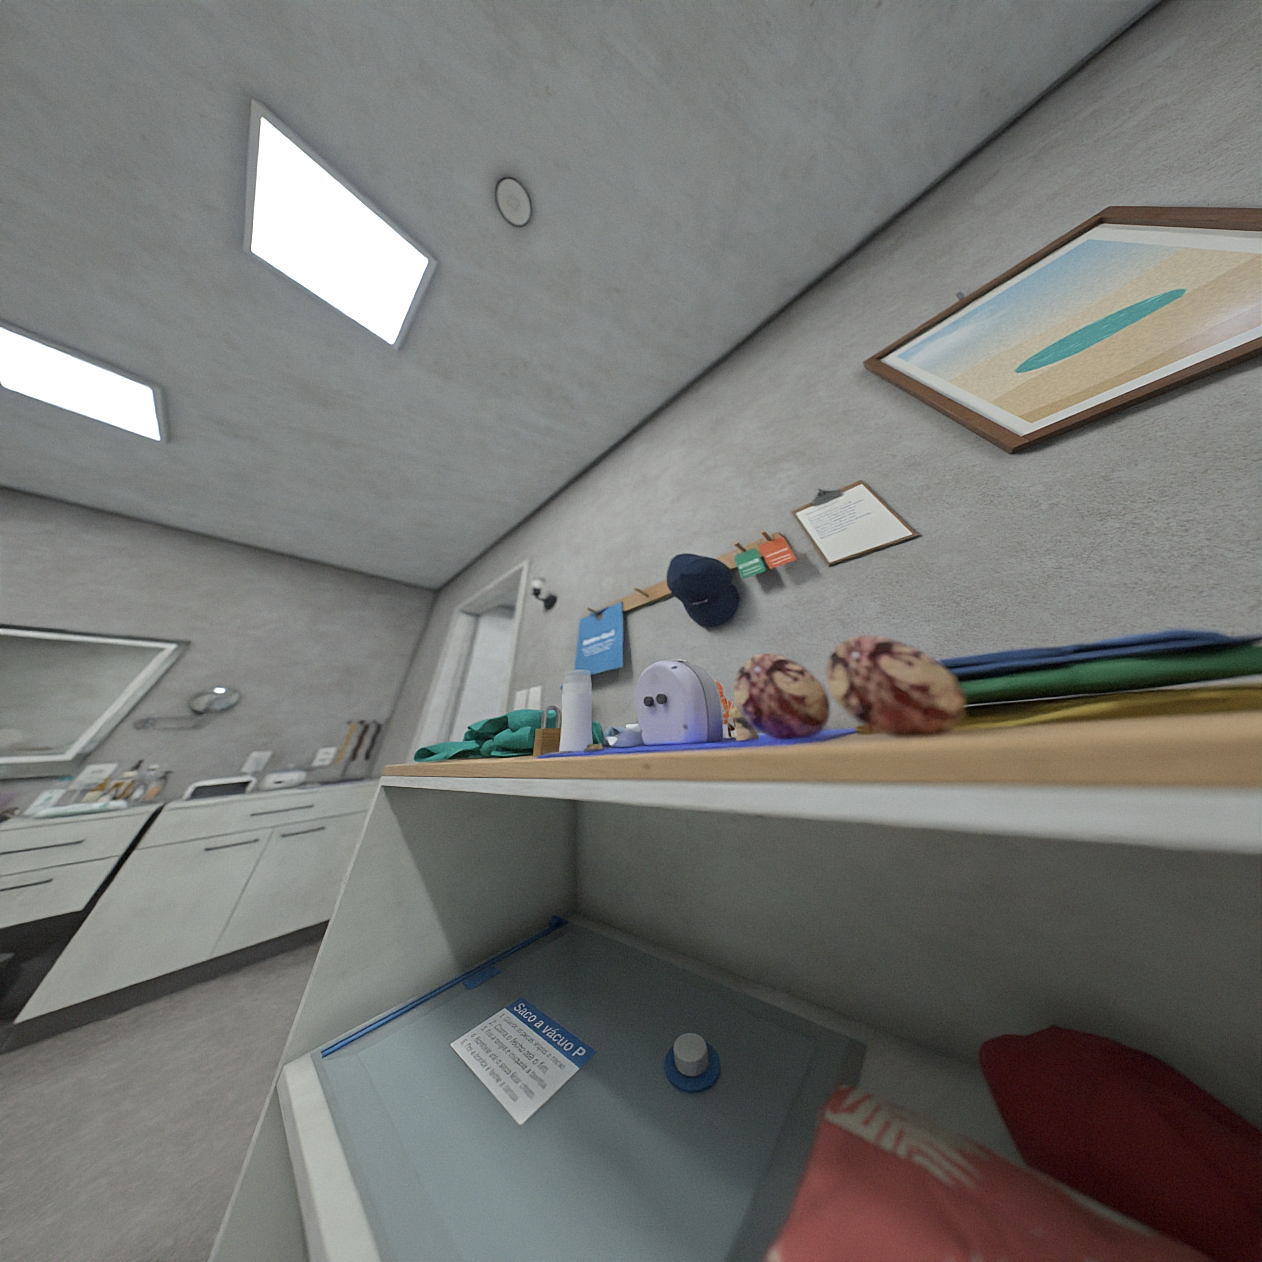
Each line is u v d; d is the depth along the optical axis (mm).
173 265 988
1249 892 284
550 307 1153
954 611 512
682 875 590
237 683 1879
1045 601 452
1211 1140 201
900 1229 177
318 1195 272
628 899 635
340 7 668
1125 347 505
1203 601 371
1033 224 707
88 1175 628
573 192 916
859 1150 211
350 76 737
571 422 1571
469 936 565
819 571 687
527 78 755
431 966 517
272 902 1342
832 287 1084
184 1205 573
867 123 847
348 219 914
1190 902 298
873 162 907
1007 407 577
